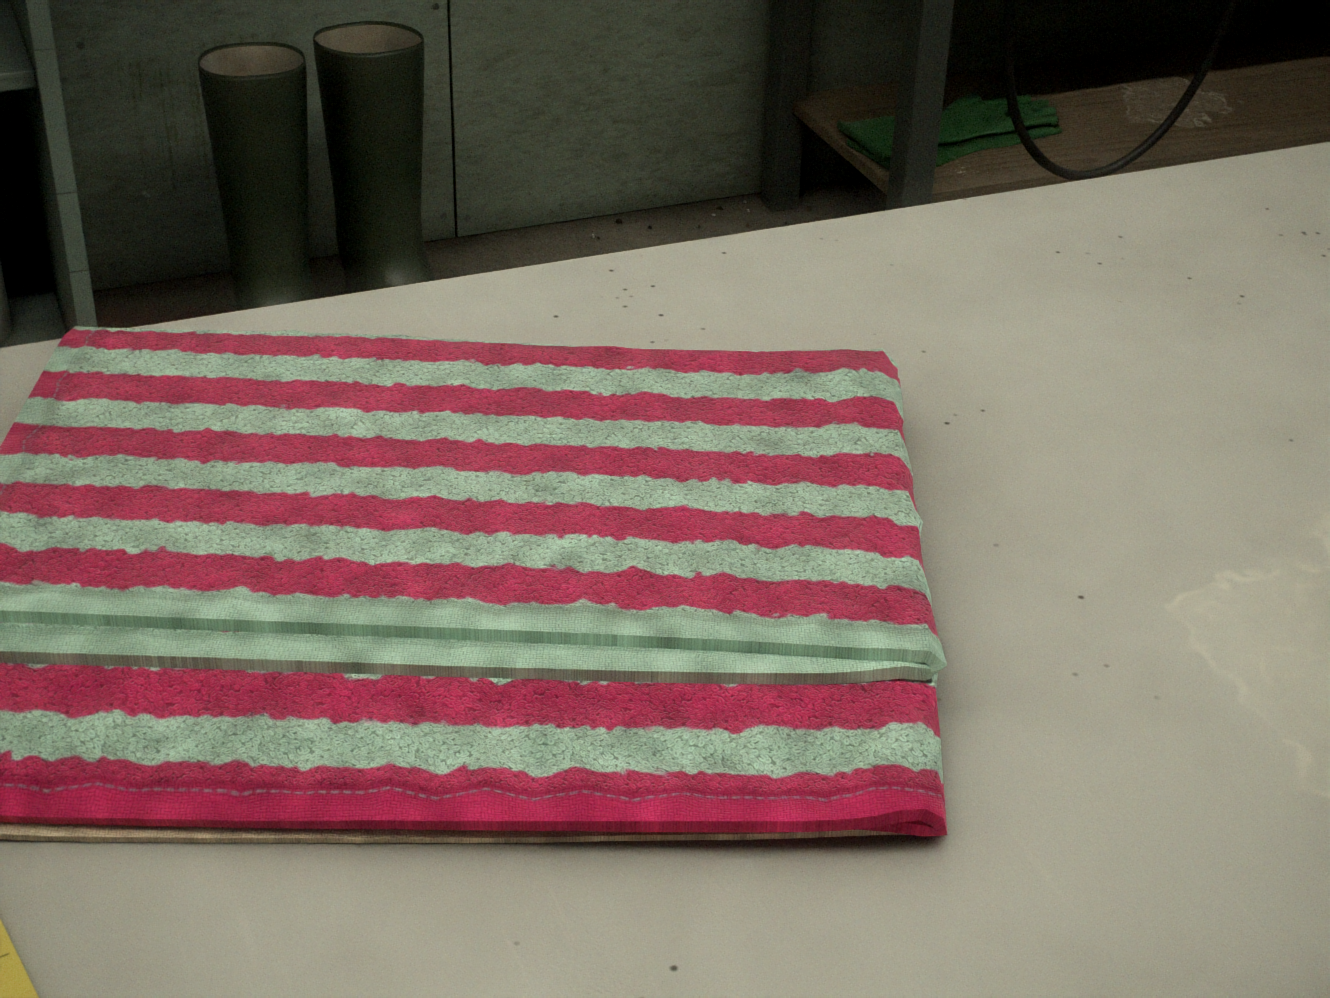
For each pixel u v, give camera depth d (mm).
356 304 643
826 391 558
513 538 495
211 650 460
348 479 516
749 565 488
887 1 2567
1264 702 484
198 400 547
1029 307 655
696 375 567
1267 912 424
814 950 411
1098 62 2667
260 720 448
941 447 579
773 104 2535
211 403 546
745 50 2525
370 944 409
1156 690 487
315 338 581
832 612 473
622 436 538
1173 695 485
